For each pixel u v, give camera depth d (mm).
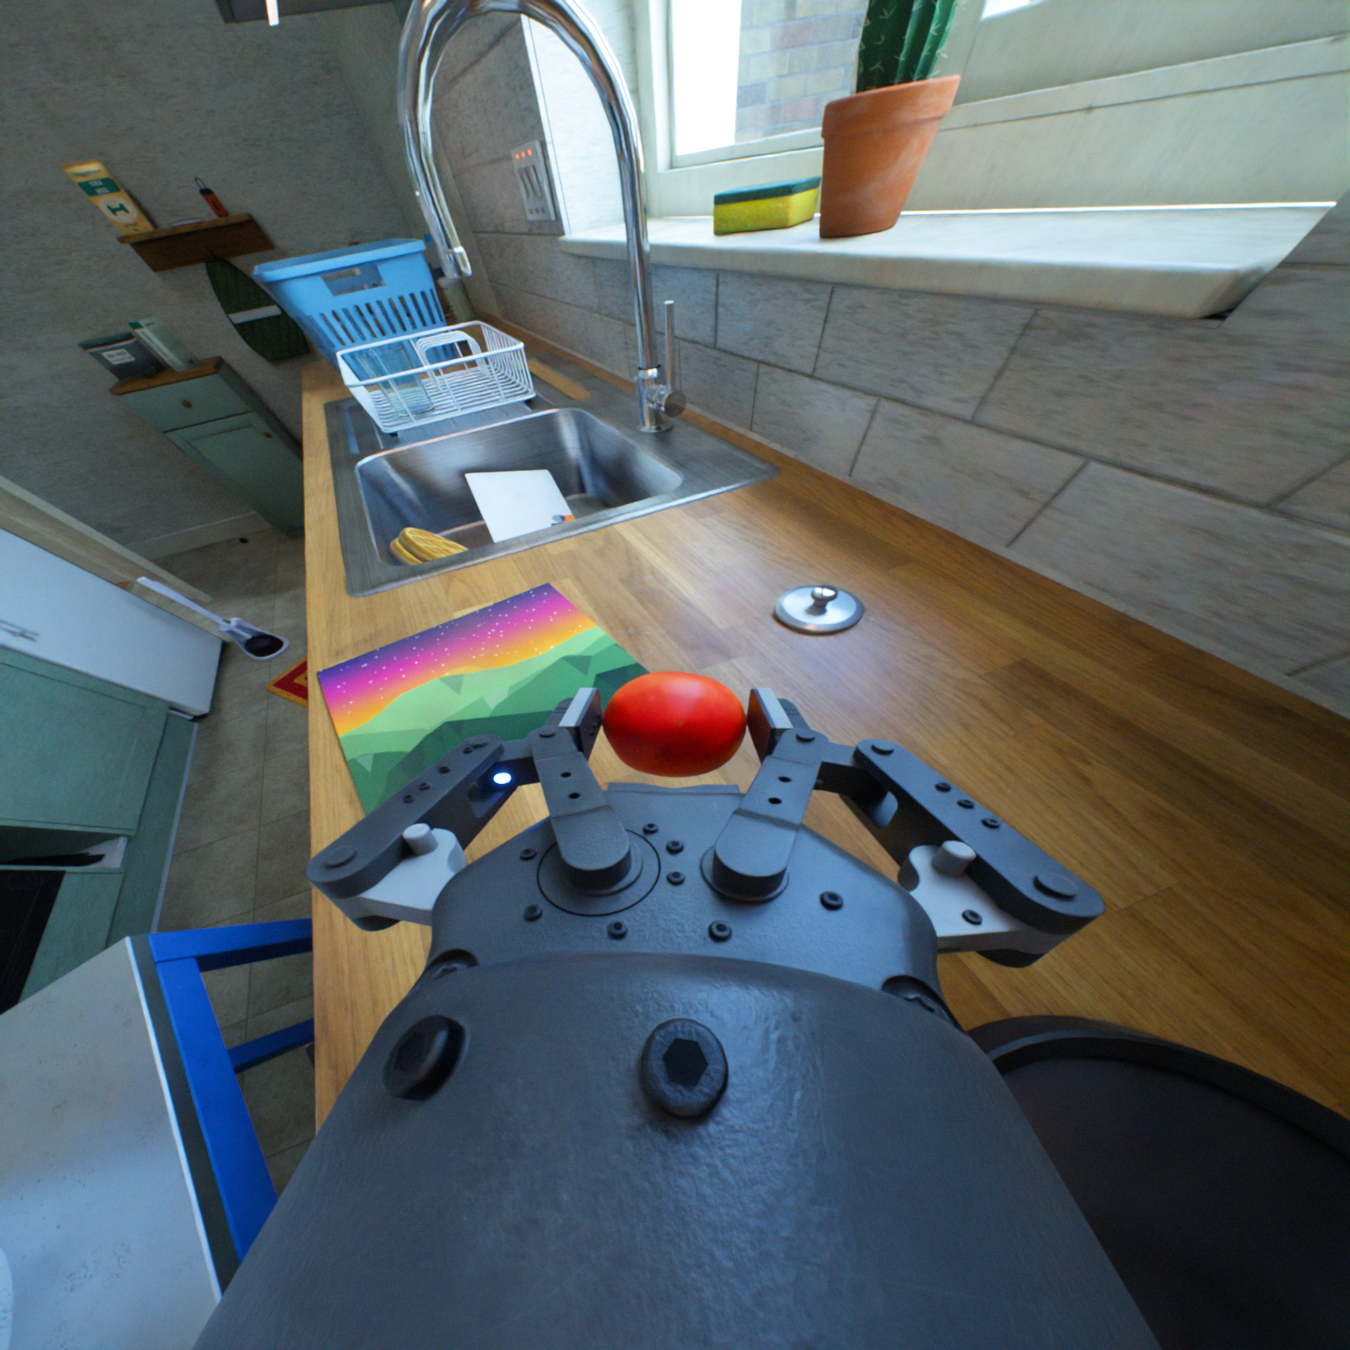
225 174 1447
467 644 354
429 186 340
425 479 712
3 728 988
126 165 1372
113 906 984
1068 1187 137
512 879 72
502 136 688
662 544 416
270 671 1667
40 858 929
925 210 385
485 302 1299
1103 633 288
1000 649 290
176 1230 251
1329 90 220
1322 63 218
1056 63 303
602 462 708
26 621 1136
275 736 1450
